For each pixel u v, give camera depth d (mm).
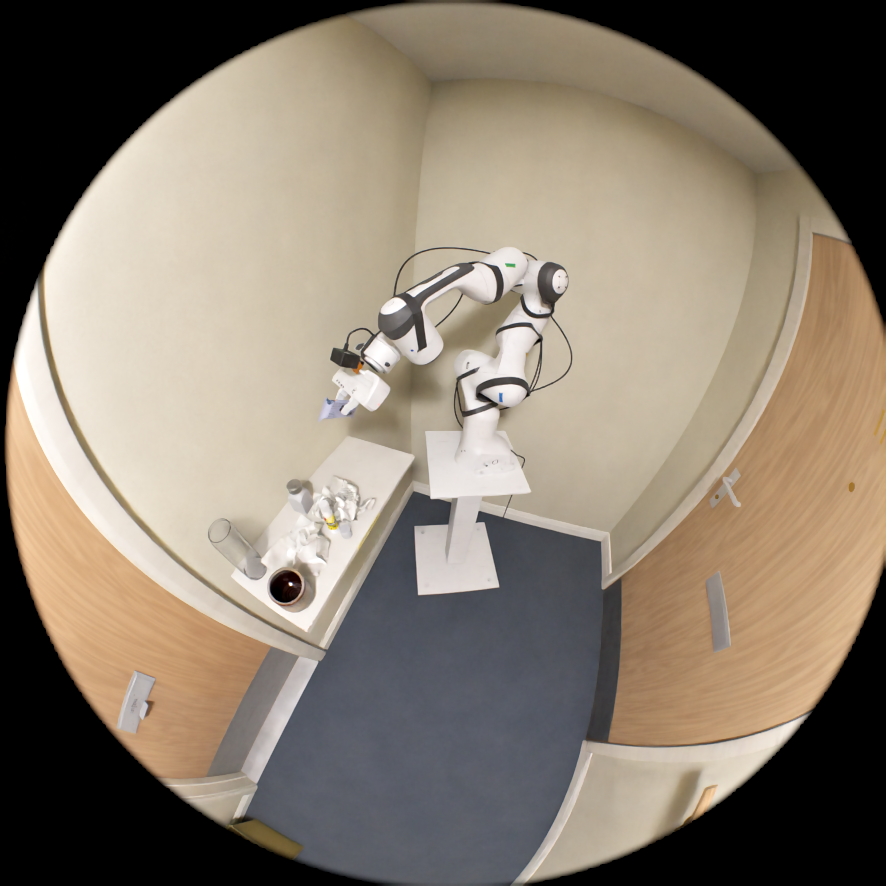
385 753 625
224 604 425
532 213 718
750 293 493
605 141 418
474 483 895
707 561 625
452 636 1142
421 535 1585
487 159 612
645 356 900
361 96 250
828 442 193
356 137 361
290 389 586
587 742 618
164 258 173
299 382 610
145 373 222
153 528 265
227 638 509
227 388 405
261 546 548
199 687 330
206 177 146
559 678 957
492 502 1715
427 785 502
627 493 1340
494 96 390
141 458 240
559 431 1255
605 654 985
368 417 1023
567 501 1516
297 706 720
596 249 727
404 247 849
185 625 361
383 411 1137
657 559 948
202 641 406
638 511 1284
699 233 501
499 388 691
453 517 1174
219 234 248
